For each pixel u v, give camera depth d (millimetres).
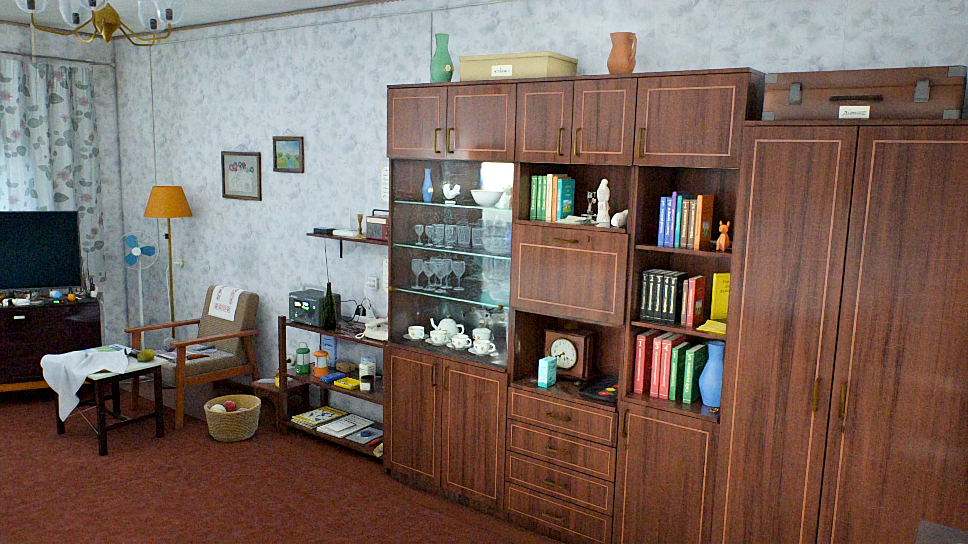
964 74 2257
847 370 2441
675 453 2981
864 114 2412
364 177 4470
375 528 3498
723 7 3104
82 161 5786
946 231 2233
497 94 3297
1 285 5021
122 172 6132
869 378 2405
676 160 2842
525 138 3237
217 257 5467
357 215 4301
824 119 2481
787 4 2956
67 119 5602
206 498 3756
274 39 4817
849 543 2499
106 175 6061
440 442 3740
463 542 3392
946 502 2314
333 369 4646
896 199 2302
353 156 4506
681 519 2998
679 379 3084
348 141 4517
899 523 2400
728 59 3116
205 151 5408
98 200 5931
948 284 2245
